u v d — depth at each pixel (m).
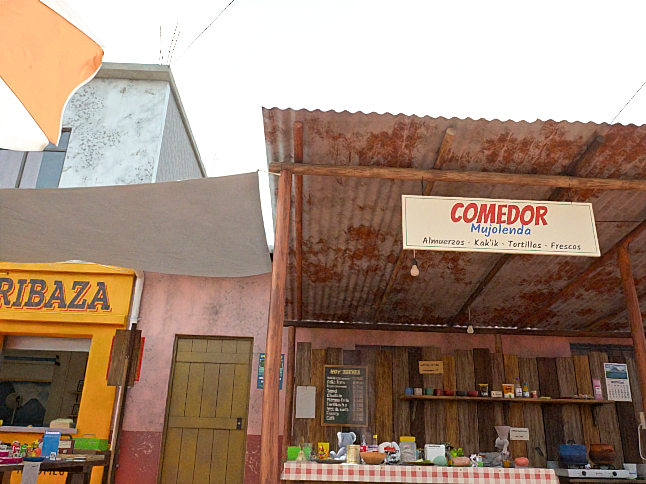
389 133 3.024
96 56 2.285
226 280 6.233
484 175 3.188
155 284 6.179
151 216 3.420
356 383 5.614
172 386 5.860
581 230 3.107
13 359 9.227
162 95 7.192
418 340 6.078
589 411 5.627
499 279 4.902
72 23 2.230
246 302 6.151
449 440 5.461
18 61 2.555
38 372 9.079
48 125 2.812
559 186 3.228
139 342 4.563
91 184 6.669
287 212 3.043
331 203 3.736
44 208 3.249
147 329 5.989
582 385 5.722
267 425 2.616
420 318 5.896
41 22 2.307
